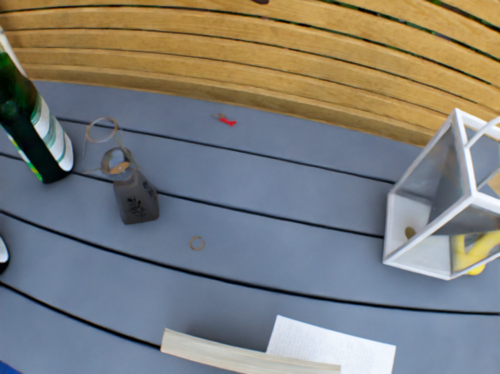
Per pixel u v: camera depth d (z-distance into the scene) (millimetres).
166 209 437
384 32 465
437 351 346
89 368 305
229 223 434
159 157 485
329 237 434
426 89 545
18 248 374
